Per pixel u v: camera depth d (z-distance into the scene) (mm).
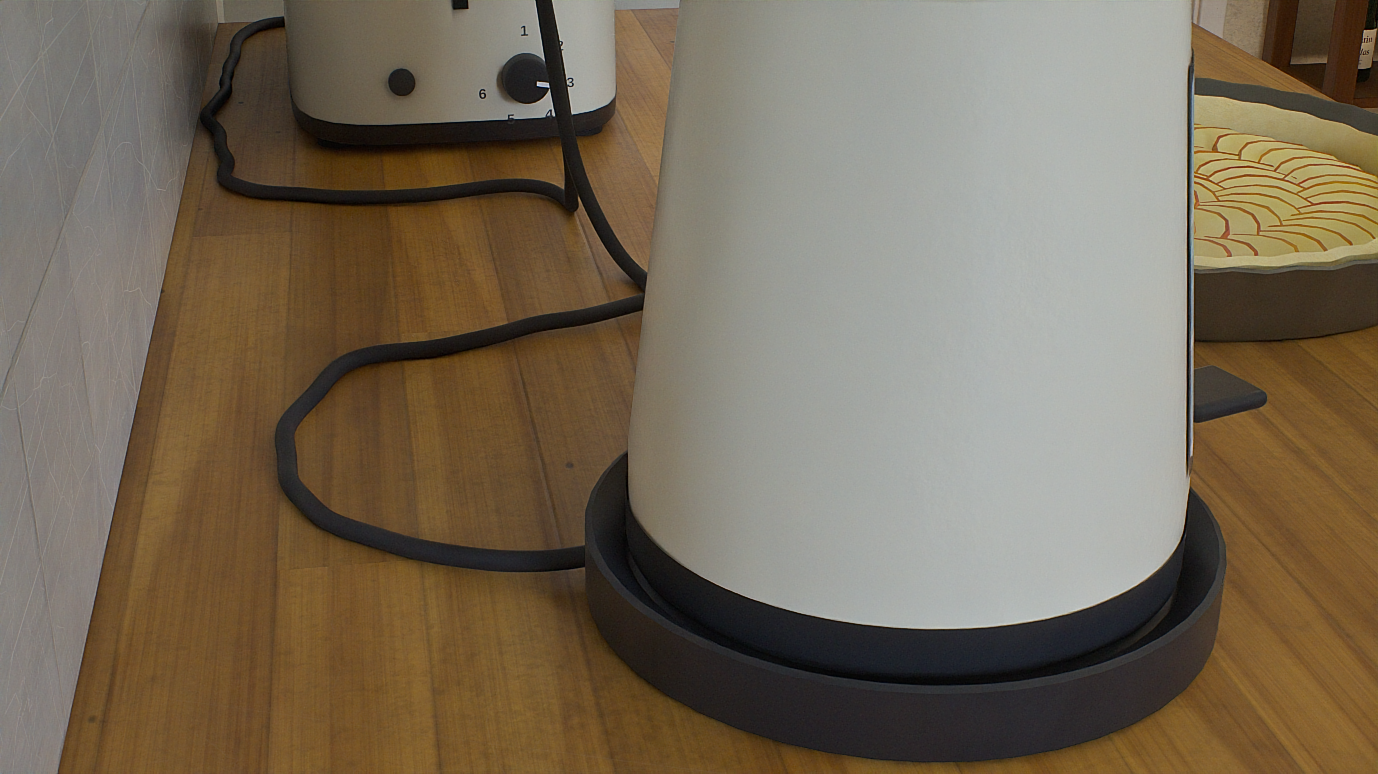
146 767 462
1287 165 855
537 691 494
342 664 505
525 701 490
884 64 420
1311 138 888
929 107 419
